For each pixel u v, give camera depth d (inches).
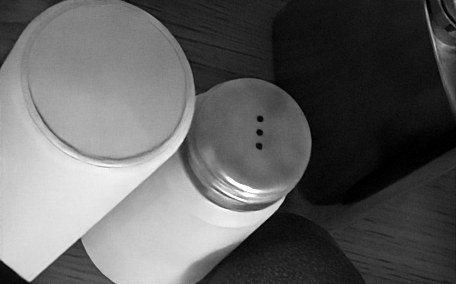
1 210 14.67
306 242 18.08
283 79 20.89
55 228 14.75
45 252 15.87
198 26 21.07
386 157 18.27
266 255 17.77
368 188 18.95
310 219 20.60
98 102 13.08
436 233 21.49
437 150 17.28
